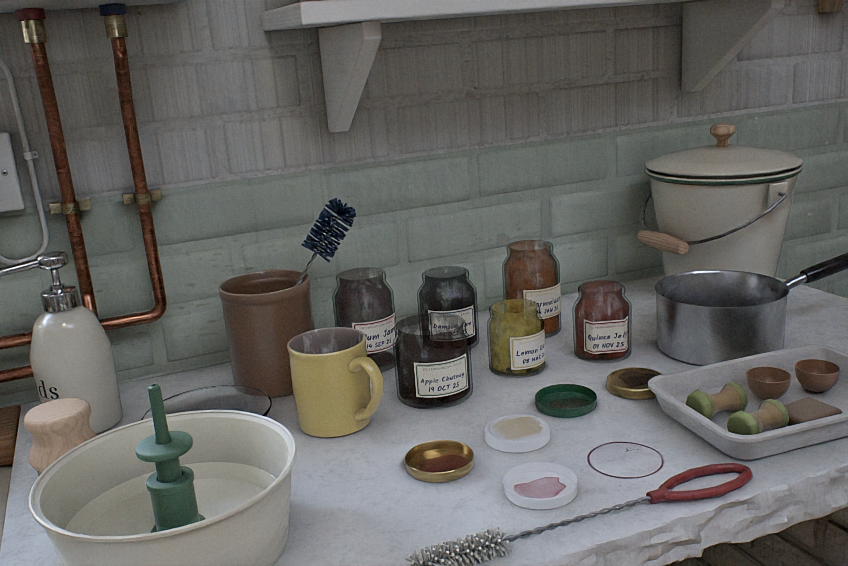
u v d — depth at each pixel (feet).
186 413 2.517
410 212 3.814
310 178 3.604
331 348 3.030
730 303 3.560
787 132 4.511
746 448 2.469
